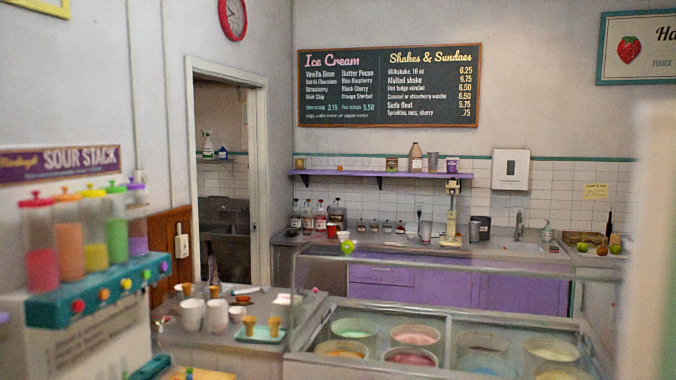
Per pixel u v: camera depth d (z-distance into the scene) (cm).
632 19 347.1
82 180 166.9
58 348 149.1
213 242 397.2
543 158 374.6
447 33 380.0
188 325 199.9
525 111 374.2
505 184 373.5
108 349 170.9
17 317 137.3
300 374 185.0
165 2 234.7
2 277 139.0
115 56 202.2
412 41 387.4
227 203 442.8
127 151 211.7
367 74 395.6
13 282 142.5
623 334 52.3
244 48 321.8
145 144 223.6
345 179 416.4
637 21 346.5
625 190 364.2
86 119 187.8
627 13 346.5
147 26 222.0
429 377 172.4
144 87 221.4
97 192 156.0
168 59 238.7
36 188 148.9
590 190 369.8
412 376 174.2
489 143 384.0
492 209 389.8
